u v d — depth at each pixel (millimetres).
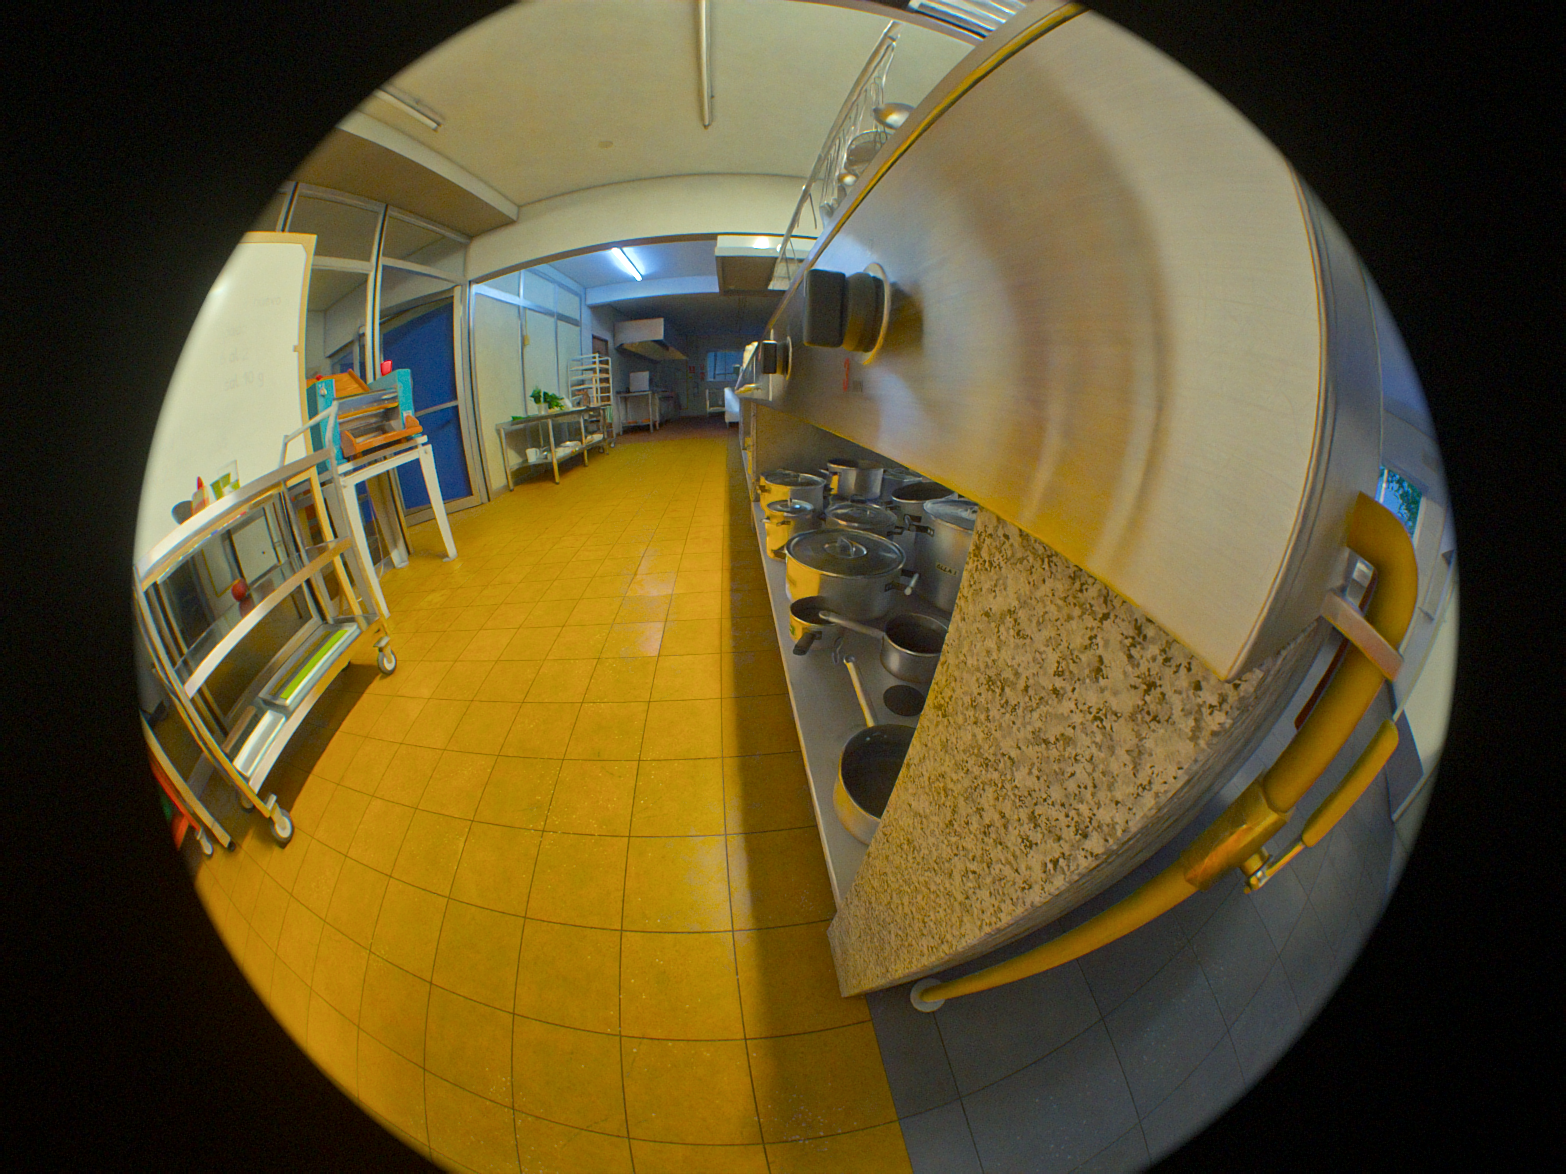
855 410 215
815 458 1935
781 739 903
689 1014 367
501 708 890
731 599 1469
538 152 946
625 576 1611
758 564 1748
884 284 145
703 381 11130
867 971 296
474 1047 184
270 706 382
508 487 3264
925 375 130
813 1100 245
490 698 915
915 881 211
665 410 8533
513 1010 284
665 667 1110
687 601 1445
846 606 1003
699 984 416
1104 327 50
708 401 11458
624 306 5850
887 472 1746
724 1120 204
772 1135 185
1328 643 1192
